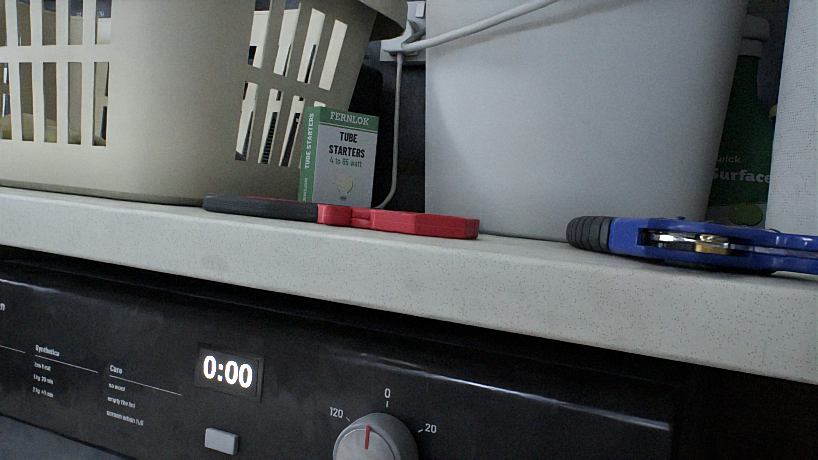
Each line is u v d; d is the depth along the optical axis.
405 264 0.397
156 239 0.481
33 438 0.597
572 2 0.563
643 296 0.340
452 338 0.476
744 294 0.321
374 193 1.116
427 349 0.444
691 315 0.331
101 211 0.505
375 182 1.115
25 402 0.587
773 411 0.867
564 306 0.357
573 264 0.357
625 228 0.414
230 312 0.510
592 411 0.381
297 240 0.430
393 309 0.401
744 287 0.321
